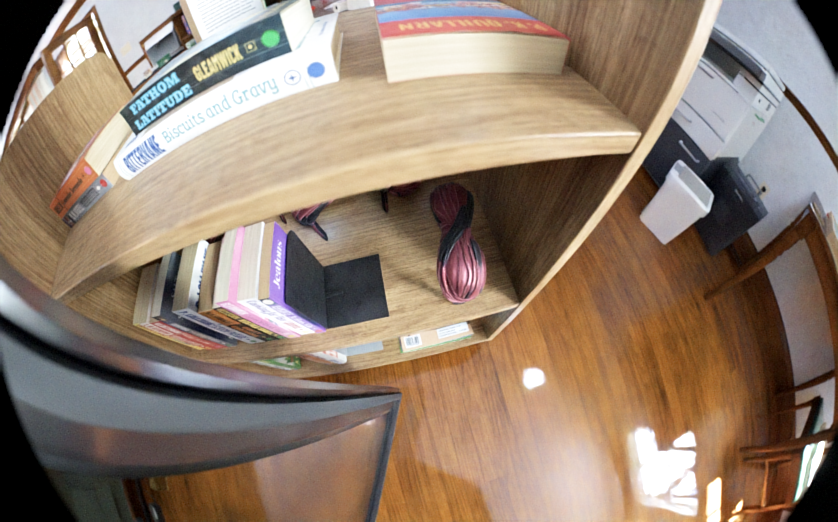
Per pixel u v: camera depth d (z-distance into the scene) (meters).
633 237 0.998
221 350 0.395
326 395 0.240
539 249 0.322
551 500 0.558
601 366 0.761
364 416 0.382
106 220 0.119
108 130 0.120
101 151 0.116
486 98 0.136
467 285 0.315
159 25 0.912
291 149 0.122
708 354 0.703
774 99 0.318
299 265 0.363
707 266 0.901
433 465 0.653
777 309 0.585
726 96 0.492
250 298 0.261
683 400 0.640
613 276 0.917
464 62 0.145
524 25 0.138
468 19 0.141
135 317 0.245
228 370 0.135
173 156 0.141
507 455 0.655
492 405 0.737
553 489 0.578
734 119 0.500
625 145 0.134
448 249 0.318
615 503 0.503
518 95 0.139
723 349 0.694
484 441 0.683
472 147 0.118
